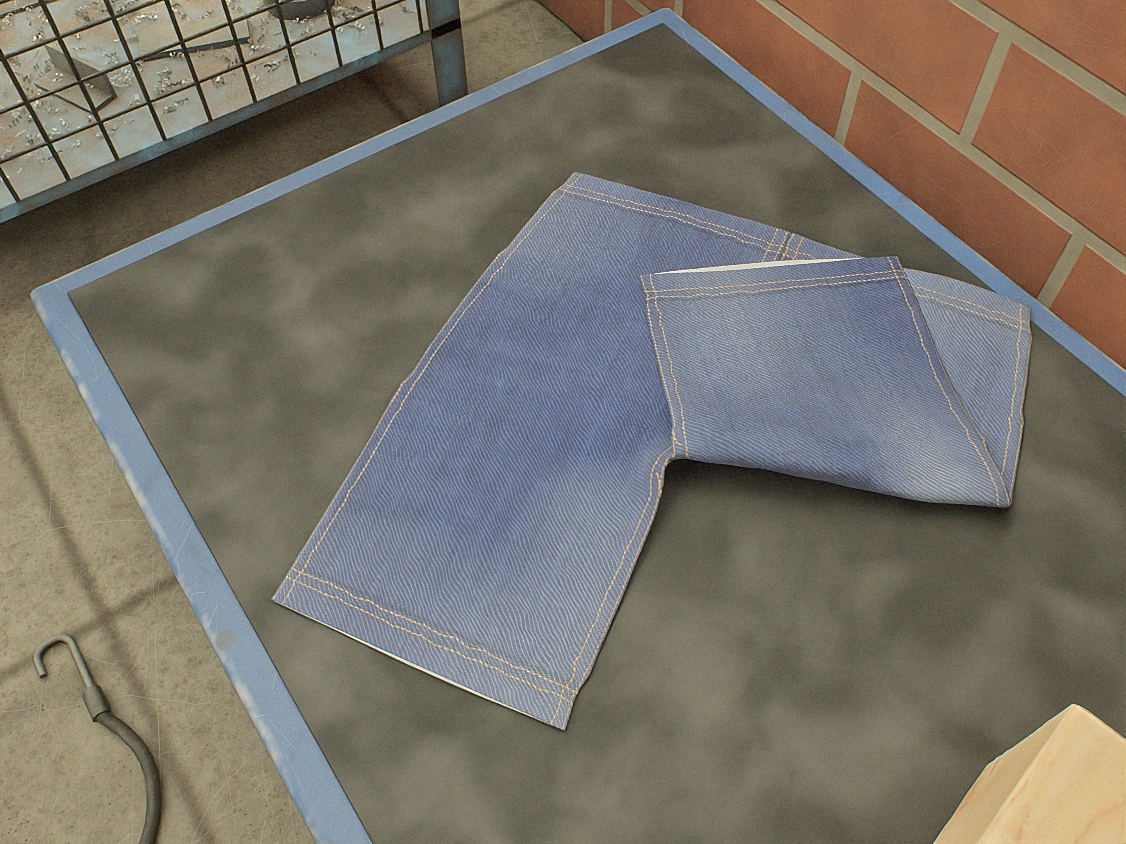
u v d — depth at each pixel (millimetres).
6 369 786
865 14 677
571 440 537
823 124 765
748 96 694
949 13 621
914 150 700
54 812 603
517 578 494
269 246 623
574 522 510
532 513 513
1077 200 609
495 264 608
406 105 952
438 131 679
